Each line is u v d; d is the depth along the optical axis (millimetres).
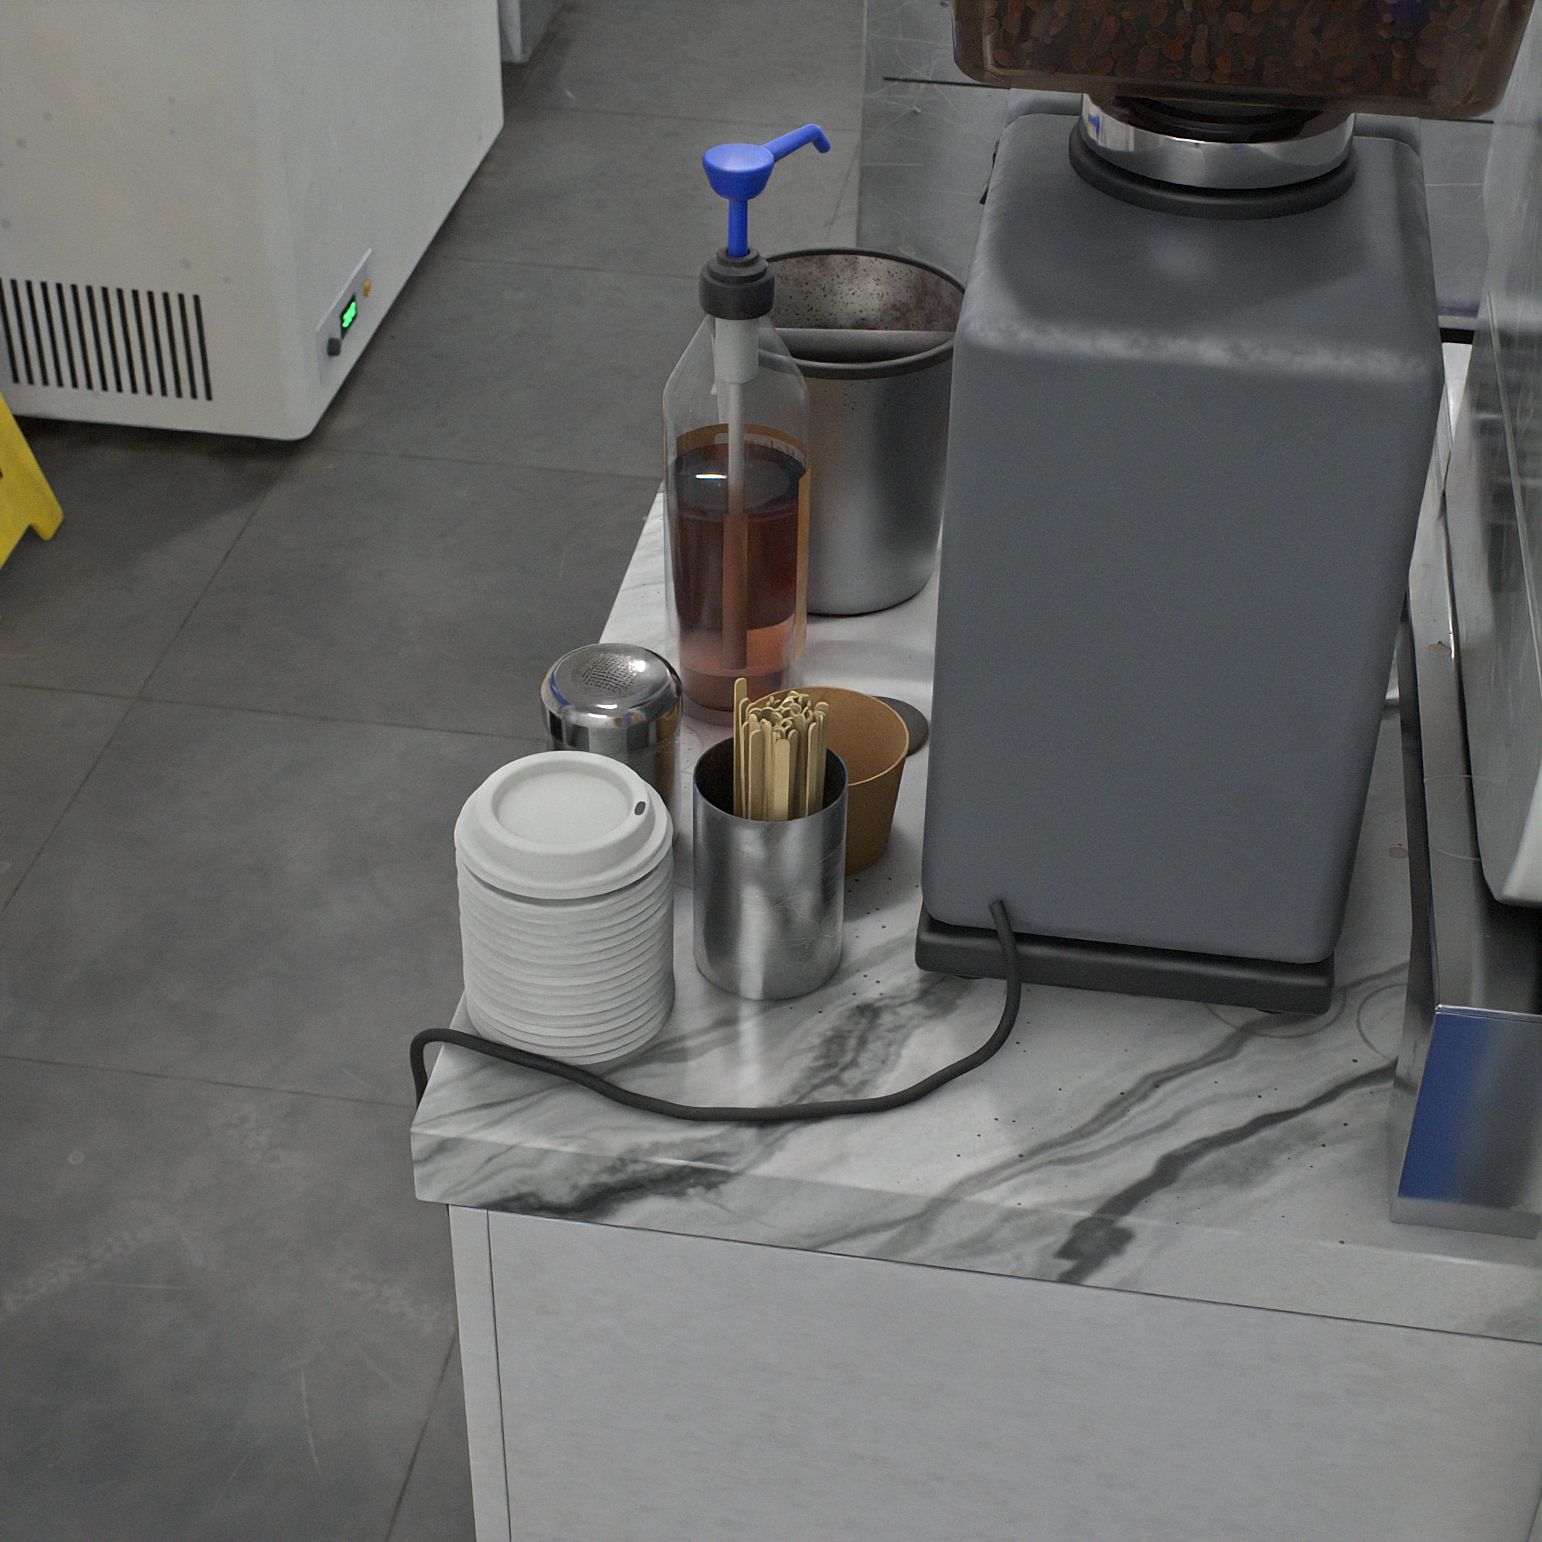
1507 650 1077
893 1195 1114
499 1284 1188
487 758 2906
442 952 2636
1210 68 1038
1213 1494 1193
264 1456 2123
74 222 3241
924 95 2300
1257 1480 1183
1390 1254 1088
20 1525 2066
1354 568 1047
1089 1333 1144
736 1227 1141
